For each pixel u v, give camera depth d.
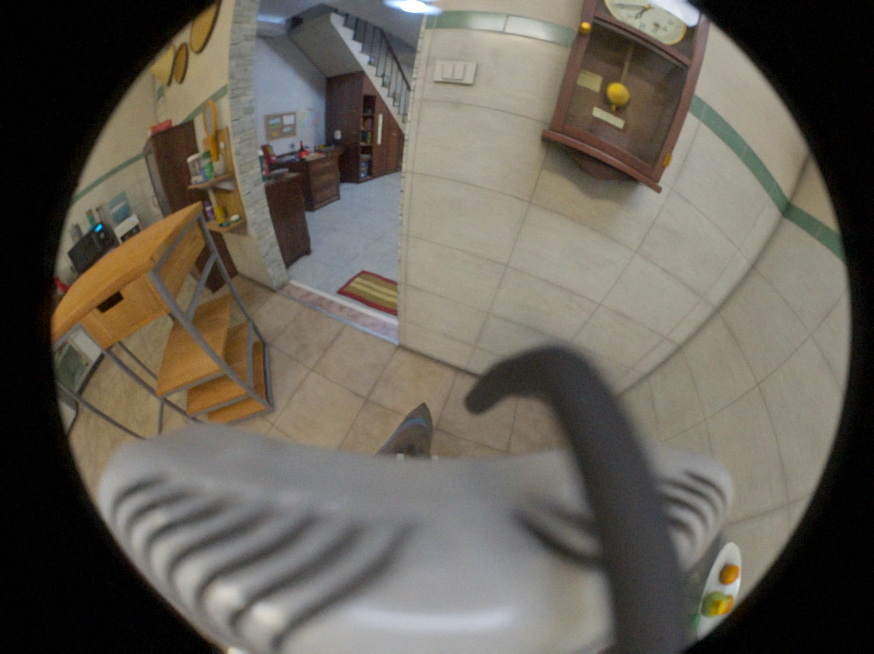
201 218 0.506
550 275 0.756
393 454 0.191
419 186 0.676
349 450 0.925
